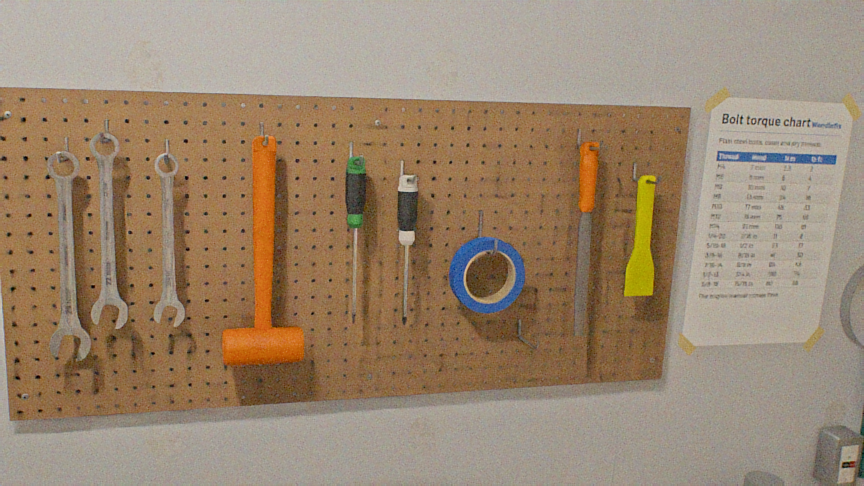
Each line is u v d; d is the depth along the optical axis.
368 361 1.332
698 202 1.454
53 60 1.144
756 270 1.515
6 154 1.131
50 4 1.128
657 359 1.472
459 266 1.274
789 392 1.595
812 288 1.556
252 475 1.350
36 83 1.145
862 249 1.566
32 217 1.157
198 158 1.197
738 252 1.496
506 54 1.307
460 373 1.379
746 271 1.510
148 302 1.223
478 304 1.293
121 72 1.169
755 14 1.404
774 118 1.456
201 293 1.240
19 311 1.179
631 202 1.392
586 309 1.414
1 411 1.227
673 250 1.432
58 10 1.132
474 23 1.284
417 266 1.319
